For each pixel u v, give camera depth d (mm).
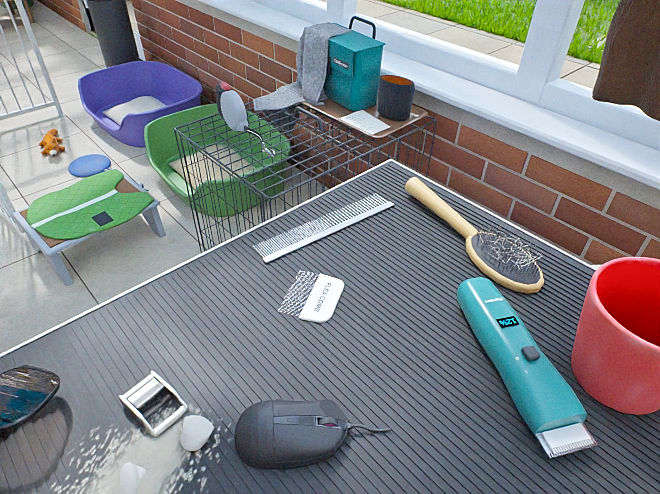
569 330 461
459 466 361
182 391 406
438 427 384
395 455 367
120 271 1650
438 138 1474
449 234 568
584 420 374
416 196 604
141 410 394
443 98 1359
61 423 383
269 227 574
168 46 2598
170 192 2008
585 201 1201
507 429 384
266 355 435
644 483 354
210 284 503
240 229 1736
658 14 852
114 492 344
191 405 396
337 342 448
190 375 418
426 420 390
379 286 502
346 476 354
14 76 2909
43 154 2205
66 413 391
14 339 1427
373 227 577
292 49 1819
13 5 3931
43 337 448
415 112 1424
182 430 381
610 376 373
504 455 368
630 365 351
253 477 353
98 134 2377
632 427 386
